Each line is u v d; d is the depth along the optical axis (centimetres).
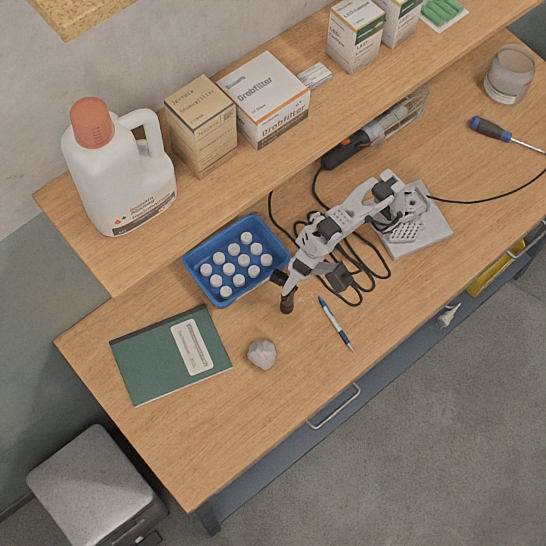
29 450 200.1
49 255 136.2
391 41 130.6
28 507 229.1
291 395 158.1
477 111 187.9
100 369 159.4
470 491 234.2
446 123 186.1
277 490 233.6
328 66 130.2
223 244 170.4
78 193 119.3
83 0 63.2
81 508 194.1
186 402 157.1
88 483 196.8
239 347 162.1
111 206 107.2
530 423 243.3
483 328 256.4
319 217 144.4
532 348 253.7
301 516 230.5
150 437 153.9
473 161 181.9
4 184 112.5
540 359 252.2
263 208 175.4
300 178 178.8
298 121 124.6
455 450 239.5
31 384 170.7
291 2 127.8
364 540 227.8
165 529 227.9
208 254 169.4
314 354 161.8
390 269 170.0
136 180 106.3
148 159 111.5
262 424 155.6
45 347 162.0
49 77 102.0
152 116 103.4
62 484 196.4
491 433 241.8
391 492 233.9
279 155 122.7
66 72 103.6
